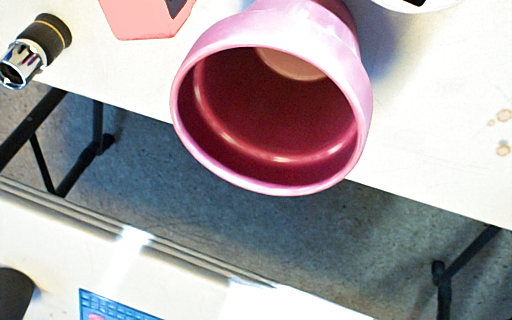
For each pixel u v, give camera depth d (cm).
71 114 159.3
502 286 159.3
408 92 48.2
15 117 167.5
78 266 88.2
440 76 46.3
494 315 169.8
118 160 168.1
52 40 52.1
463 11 41.9
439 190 55.3
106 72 56.7
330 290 185.2
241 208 167.7
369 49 46.4
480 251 151.6
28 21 54.8
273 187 43.1
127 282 87.4
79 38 54.5
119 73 56.3
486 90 46.0
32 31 51.3
